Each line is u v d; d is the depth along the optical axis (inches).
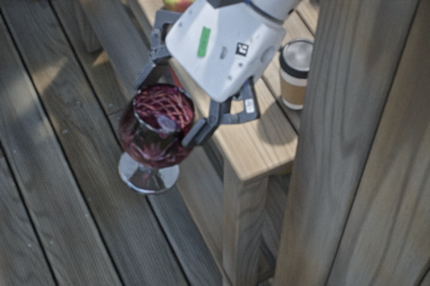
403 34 22.42
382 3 22.75
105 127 85.34
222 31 31.02
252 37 30.47
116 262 77.17
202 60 31.67
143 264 77.06
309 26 49.09
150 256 77.49
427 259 26.73
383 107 25.63
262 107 45.87
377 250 30.71
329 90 28.93
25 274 76.51
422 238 26.45
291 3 30.10
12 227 79.13
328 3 26.11
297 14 49.97
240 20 30.58
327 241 36.09
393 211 27.81
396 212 27.61
